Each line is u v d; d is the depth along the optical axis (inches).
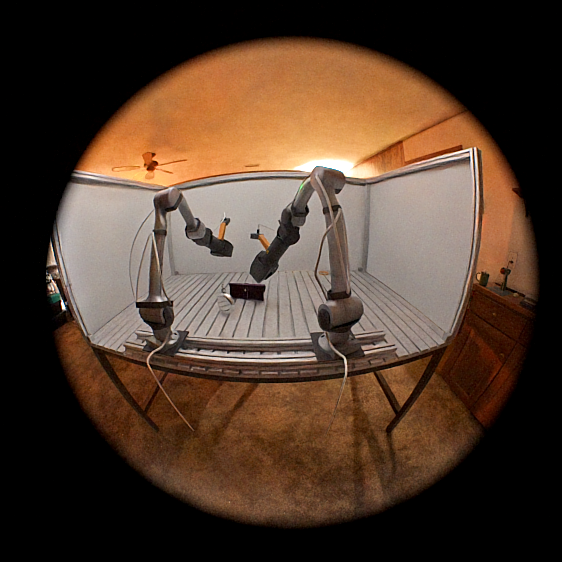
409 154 65.05
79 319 14.08
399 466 19.82
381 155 90.80
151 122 39.36
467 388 27.24
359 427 32.57
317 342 20.29
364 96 37.89
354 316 17.92
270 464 24.24
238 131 70.91
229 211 46.14
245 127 67.43
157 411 31.03
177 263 49.39
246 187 44.35
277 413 38.40
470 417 23.73
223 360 17.16
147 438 22.46
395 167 80.33
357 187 46.14
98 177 15.16
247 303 32.99
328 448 28.05
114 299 24.02
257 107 49.84
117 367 40.17
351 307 17.56
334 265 17.33
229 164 128.55
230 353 19.97
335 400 42.07
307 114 57.13
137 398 32.31
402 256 34.49
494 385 19.38
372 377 48.77
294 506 15.15
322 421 35.74
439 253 23.17
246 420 35.44
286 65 26.13
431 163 19.22
